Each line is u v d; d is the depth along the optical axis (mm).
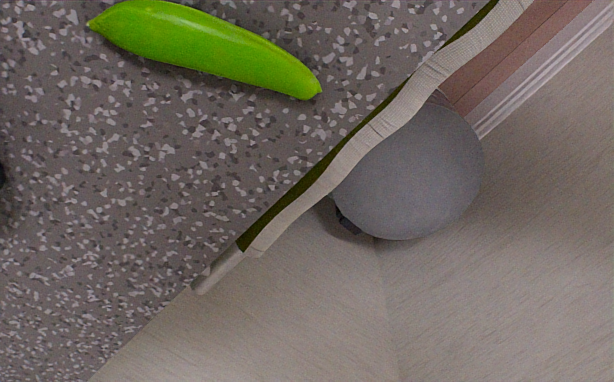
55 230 196
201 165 179
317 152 176
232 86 163
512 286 732
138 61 159
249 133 173
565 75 933
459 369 713
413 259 980
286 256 807
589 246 656
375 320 880
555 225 733
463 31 268
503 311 716
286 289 740
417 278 933
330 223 1029
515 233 796
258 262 735
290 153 177
